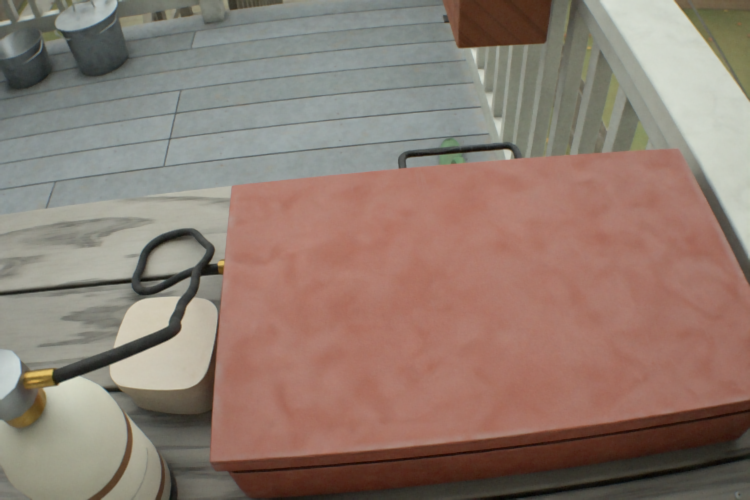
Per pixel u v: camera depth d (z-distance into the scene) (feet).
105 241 2.412
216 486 1.792
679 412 1.464
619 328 1.622
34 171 7.024
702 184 2.059
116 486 1.426
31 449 1.260
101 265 2.338
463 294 1.723
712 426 1.589
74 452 1.291
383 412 1.527
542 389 1.533
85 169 6.957
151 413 1.948
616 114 3.097
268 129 7.117
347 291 1.754
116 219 2.481
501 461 1.614
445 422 1.500
